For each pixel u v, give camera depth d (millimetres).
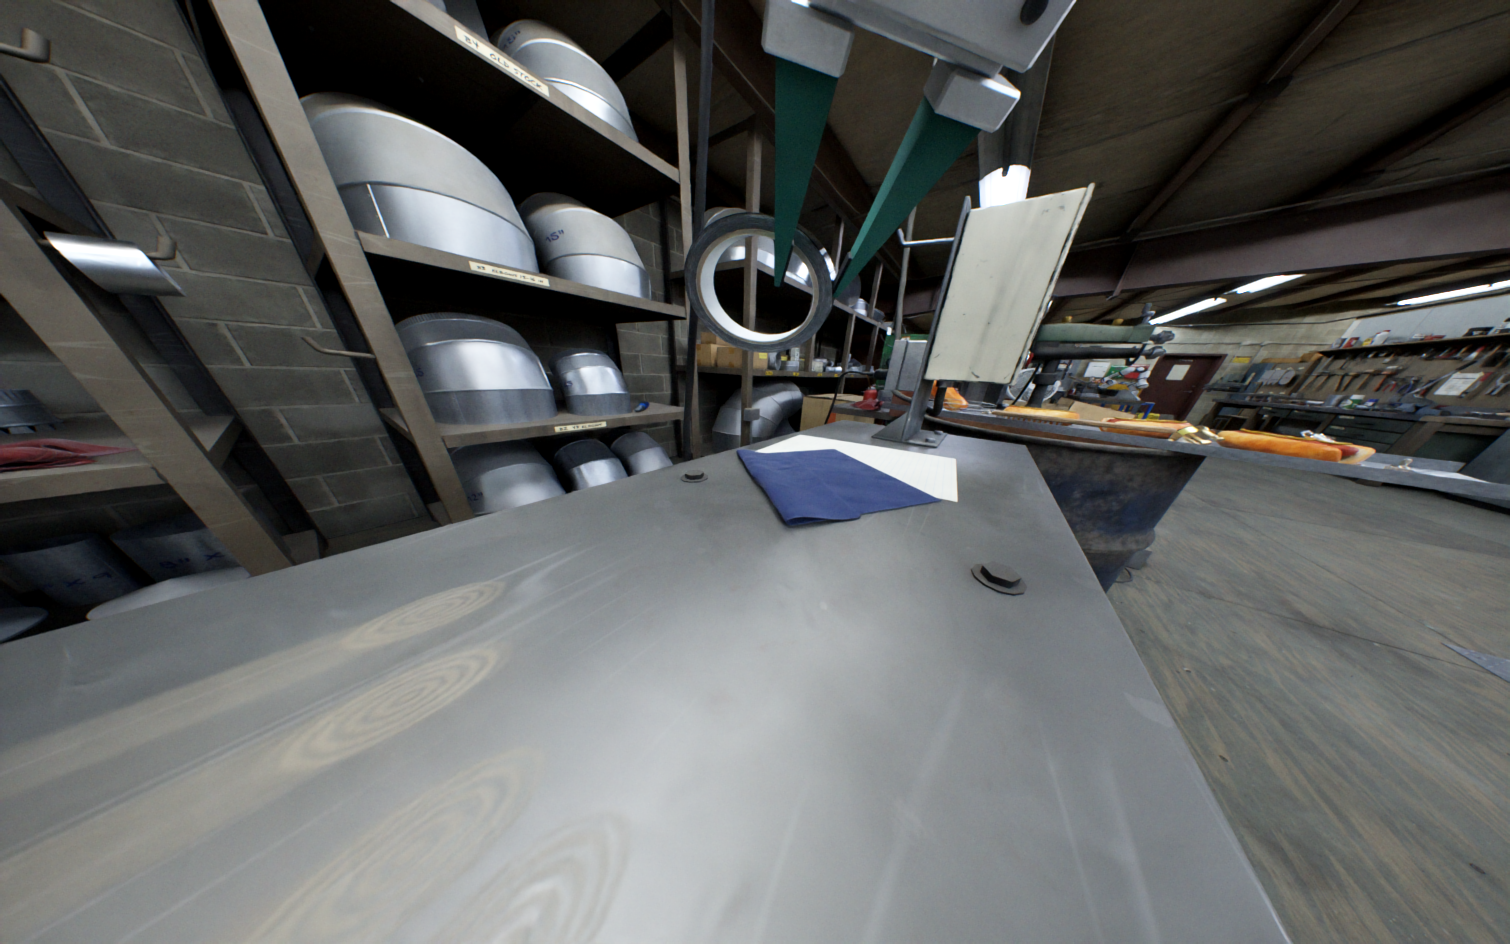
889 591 153
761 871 66
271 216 956
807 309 2922
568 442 1473
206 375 902
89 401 833
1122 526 588
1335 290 4895
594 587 145
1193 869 69
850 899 63
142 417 549
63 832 66
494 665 106
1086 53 1301
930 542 200
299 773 77
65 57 714
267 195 942
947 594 153
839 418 2295
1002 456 440
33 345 768
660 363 2214
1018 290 366
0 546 801
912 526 221
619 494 247
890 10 82
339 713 90
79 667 99
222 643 109
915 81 1422
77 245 469
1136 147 1835
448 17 683
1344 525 1895
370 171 713
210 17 708
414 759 81
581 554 169
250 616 120
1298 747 681
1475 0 1133
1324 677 856
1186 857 71
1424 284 4609
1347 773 639
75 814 69
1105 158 1921
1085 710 102
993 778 83
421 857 65
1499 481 2294
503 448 1241
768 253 1837
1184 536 1640
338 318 1074
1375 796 604
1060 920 62
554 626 123
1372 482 2789
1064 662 119
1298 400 4281
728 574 159
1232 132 1773
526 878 63
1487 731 736
